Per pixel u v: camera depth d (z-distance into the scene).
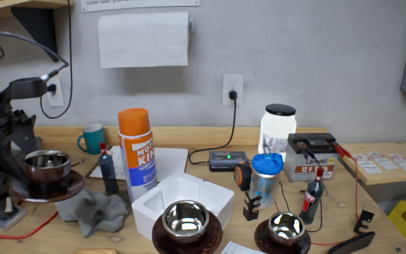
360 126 0.907
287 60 0.800
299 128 0.886
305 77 0.824
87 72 0.809
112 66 0.676
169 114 0.880
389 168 0.730
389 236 0.455
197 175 0.725
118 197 0.571
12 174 0.287
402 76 0.814
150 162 0.555
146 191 0.573
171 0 0.713
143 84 0.832
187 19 0.632
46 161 0.365
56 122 0.888
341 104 0.867
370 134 0.924
